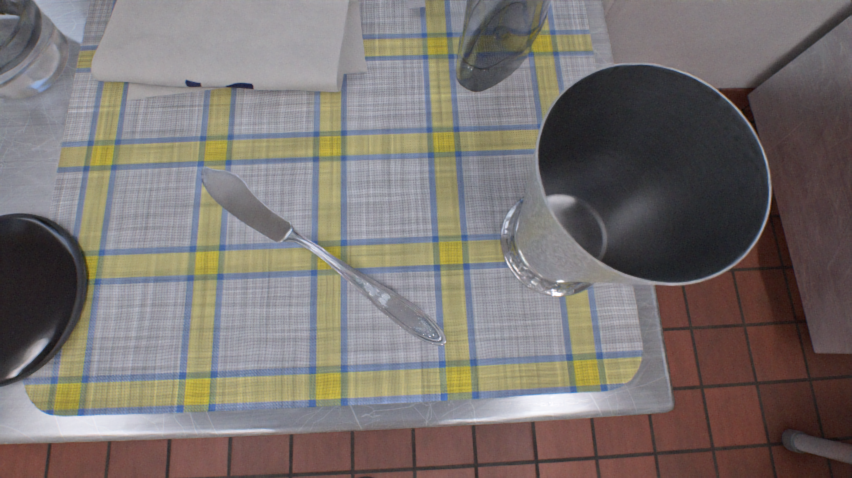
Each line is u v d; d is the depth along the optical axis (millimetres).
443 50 289
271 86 264
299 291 247
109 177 262
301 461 1039
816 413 1087
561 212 246
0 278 236
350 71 282
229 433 229
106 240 252
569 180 234
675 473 1047
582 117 183
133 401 230
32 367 226
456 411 233
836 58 913
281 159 267
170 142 268
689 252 170
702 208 175
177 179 262
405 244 255
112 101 275
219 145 268
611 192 228
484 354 240
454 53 288
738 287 1166
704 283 1167
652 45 1007
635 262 202
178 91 276
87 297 243
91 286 245
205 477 1026
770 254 1191
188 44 264
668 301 1153
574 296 249
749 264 1183
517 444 1058
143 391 231
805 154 1002
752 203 152
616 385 237
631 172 209
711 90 157
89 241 252
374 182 264
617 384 237
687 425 1075
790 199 1049
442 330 243
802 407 1090
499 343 241
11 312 231
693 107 166
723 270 139
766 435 1072
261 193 261
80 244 251
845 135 903
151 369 234
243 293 246
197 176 263
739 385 1101
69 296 234
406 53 288
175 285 246
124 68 263
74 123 271
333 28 269
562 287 244
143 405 230
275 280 248
